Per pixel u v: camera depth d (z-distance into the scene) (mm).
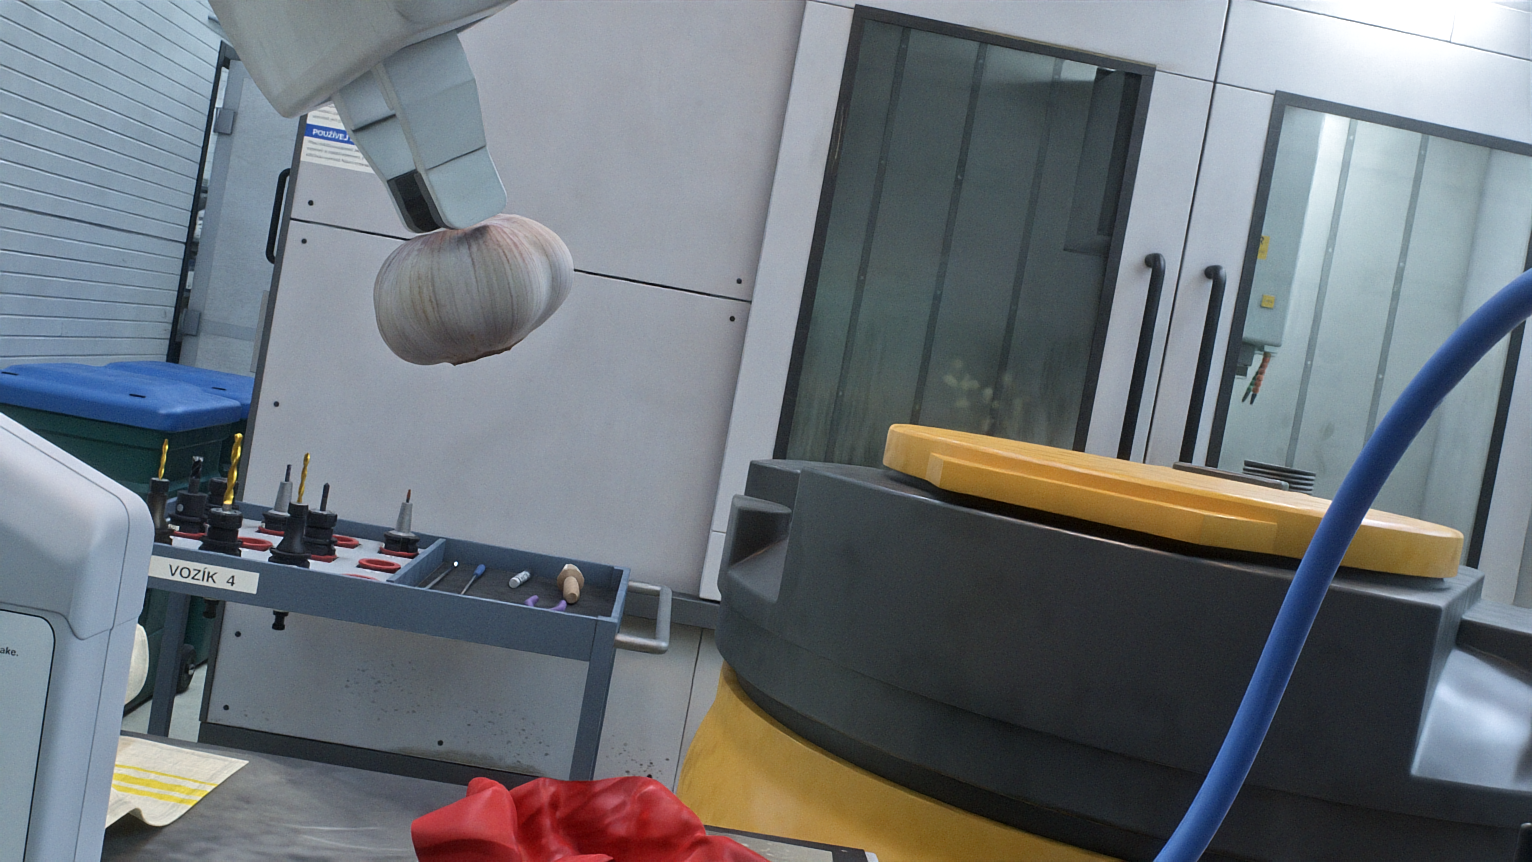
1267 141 2738
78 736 487
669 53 2726
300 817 783
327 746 2752
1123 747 1011
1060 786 1034
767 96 2741
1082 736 1022
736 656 1309
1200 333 2751
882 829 1126
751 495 1545
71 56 4248
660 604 2427
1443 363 450
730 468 2710
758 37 2735
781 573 1283
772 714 1283
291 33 390
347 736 2754
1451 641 1143
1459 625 1197
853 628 1143
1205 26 2723
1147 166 2729
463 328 388
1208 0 2720
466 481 2743
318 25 359
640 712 2785
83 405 3745
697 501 2772
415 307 385
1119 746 1012
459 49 362
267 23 412
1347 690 979
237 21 448
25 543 466
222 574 2053
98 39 4408
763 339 2702
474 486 2745
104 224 4711
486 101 2710
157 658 4140
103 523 478
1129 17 2713
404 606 2072
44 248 4306
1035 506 1053
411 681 2756
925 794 1121
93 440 3778
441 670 2758
